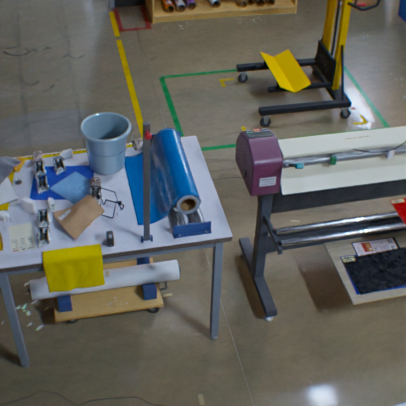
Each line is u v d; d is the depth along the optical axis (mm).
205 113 6001
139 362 4044
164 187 3757
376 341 4187
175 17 7295
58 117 5918
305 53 6856
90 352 4087
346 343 4174
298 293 4476
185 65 6614
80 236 3584
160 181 3823
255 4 7484
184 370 4009
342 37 5669
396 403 3848
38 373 3959
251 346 4150
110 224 3657
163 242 3565
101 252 3493
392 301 4433
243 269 4627
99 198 3696
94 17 7370
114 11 7484
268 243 4269
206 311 4349
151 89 6277
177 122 5888
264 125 5845
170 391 3897
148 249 3544
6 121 5866
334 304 4409
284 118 5972
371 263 4244
